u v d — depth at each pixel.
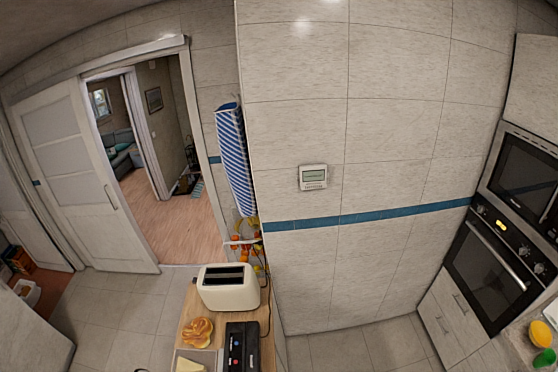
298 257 1.089
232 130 0.747
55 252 1.680
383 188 0.937
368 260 1.180
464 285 1.078
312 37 0.614
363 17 0.592
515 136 0.744
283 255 1.069
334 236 1.044
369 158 0.854
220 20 1.122
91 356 1.140
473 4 0.566
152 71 2.810
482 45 0.652
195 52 1.197
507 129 0.771
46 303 1.414
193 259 2.309
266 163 0.812
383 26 0.612
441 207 1.055
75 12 0.638
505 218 0.816
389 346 1.468
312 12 0.573
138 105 2.519
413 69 0.693
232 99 1.389
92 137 1.277
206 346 0.765
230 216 1.859
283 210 0.928
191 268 2.197
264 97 0.693
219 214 1.822
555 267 0.530
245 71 0.643
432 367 1.247
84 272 1.928
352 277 1.245
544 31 0.603
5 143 1.036
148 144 2.816
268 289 1.052
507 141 0.793
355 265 1.186
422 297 1.579
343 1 0.562
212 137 1.499
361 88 0.713
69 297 1.585
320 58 0.650
